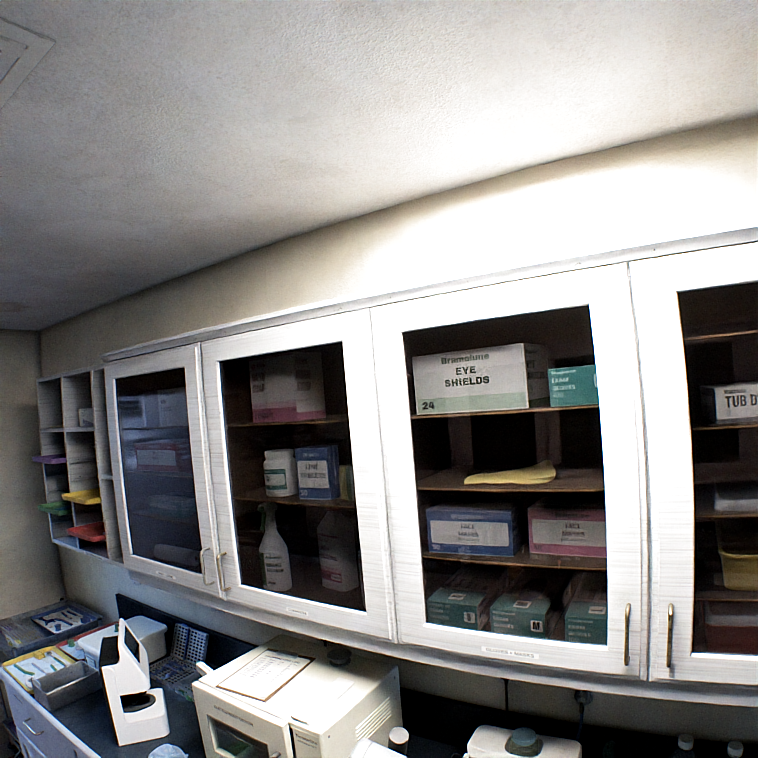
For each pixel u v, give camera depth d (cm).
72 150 85.7
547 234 114.5
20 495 246.8
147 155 93.1
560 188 112.4
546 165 114.0
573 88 81.3
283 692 111.7
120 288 195.8
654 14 60.6
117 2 52.2
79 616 230.9
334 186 120.4
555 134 99.1
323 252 150.4
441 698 129.0
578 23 63.6
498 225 121.0
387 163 109.9
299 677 118.7
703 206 95.4
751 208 90.1
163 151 92.6
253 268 166.6
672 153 98.3
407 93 81.9
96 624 222.8
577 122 93.9
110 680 129.0
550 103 86.6
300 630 118.0
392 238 137.4
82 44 58.3
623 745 101.0
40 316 228.2
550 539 93.9
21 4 48.7
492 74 77.0
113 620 228.3
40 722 147.3
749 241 66.7
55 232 125.3
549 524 94.0
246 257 168.5
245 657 130.3
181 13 56.4
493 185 121.4
